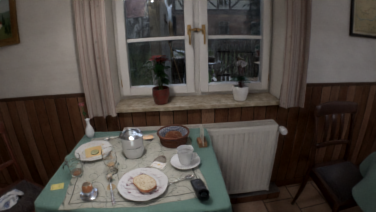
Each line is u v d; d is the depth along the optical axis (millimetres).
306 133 1572
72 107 1422
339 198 968
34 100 1391
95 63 1255
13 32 1201
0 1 1120
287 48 1267
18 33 1219
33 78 1342
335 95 1473
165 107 1412
